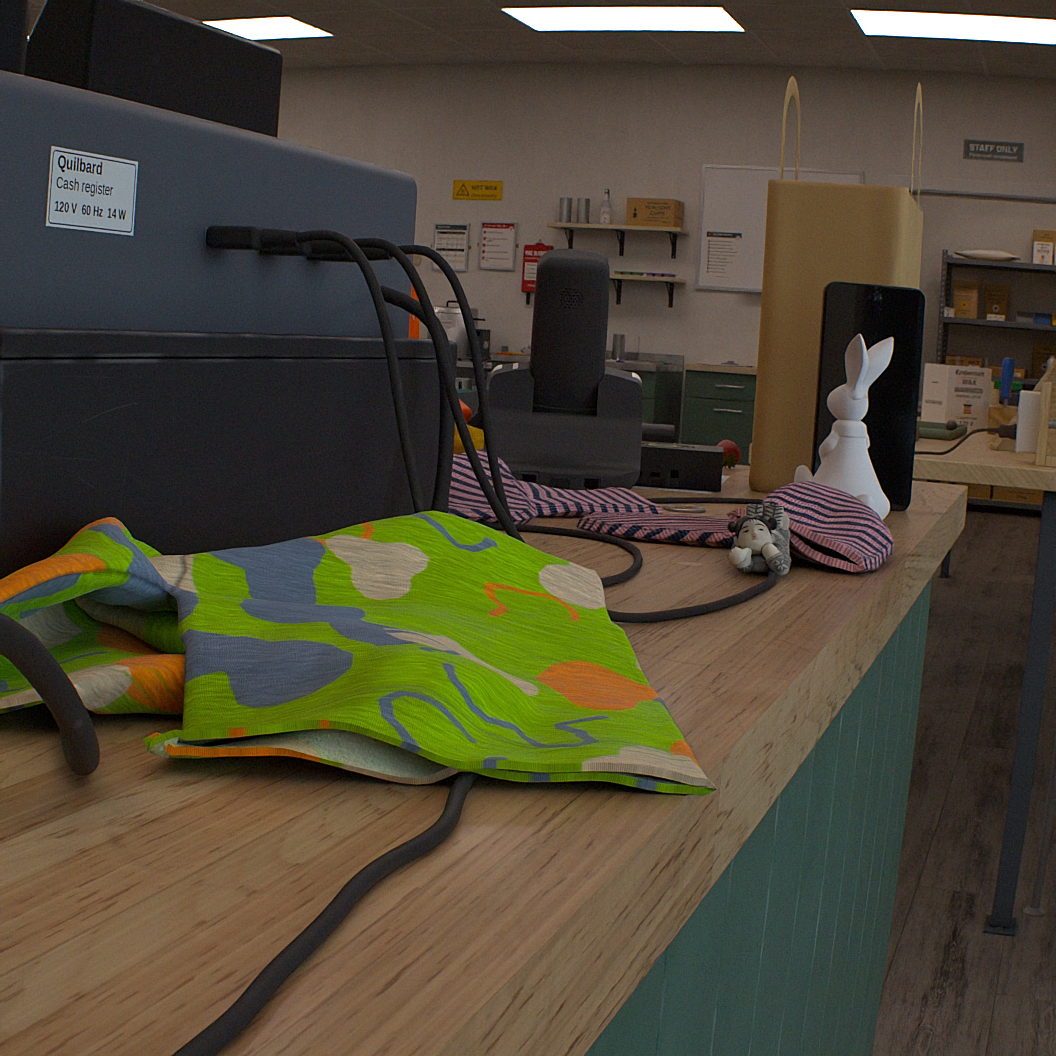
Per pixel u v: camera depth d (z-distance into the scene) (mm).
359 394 653
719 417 8775
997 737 4133
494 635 463
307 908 281
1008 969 2486
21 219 458
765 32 7910
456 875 305
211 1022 228
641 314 9300
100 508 482
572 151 9356
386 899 289
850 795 918
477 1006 243
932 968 2493
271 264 610
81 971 242
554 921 283
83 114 481
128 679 390
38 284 470
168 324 544
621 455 1050
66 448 462
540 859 317
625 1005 434
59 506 461
